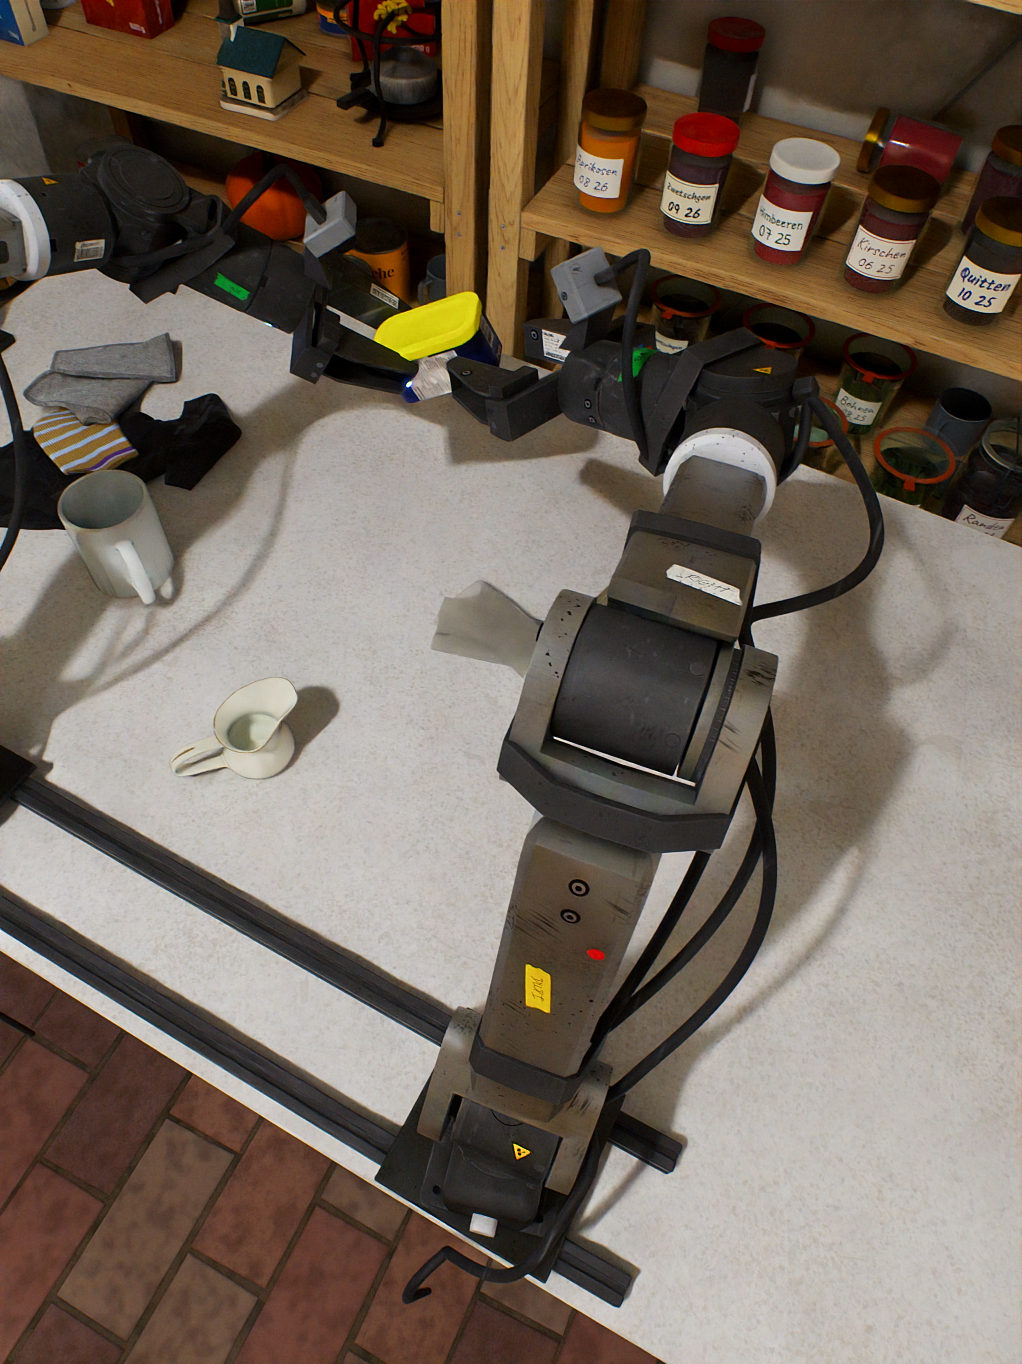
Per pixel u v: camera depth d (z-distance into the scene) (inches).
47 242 22.03
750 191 45.01
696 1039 27.12
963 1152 25.67
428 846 30.15
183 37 52.04
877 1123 26.01
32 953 27.66
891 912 29.55
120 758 31.45
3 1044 52.58
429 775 31.60
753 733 13.30
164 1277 46.78
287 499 38.49
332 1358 45.13
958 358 39.26
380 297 28.93
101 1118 50.67
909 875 30.29
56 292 45.76
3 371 21.98
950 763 32.74
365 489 38.99
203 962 27.75
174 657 33.85
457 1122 19.56
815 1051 27.06
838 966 28.50
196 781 31.09
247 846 29.88
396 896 29.17
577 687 13.83
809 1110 26.14
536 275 63.08
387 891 29.24
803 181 37.77
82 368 40.66
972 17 42.50
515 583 36.48
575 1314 46.64
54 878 28.99
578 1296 23.42
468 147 41.76
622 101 40.07
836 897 29.76
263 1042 26.55
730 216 43.63
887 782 32.20
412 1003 26.57
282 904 28.86
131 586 34.73
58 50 50.63
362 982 26.98
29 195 21.64
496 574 36.70
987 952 28.93
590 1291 22.86
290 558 36.71
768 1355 22.87
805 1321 23.30
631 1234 24.25
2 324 44.20
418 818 30.69
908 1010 27.83
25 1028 39.53
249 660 33.91
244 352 43.69
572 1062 17.14
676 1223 24.43
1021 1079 26.82
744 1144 25.58
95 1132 50.27
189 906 28.69
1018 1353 23.05
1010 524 47.45
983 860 30.69
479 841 30.33
